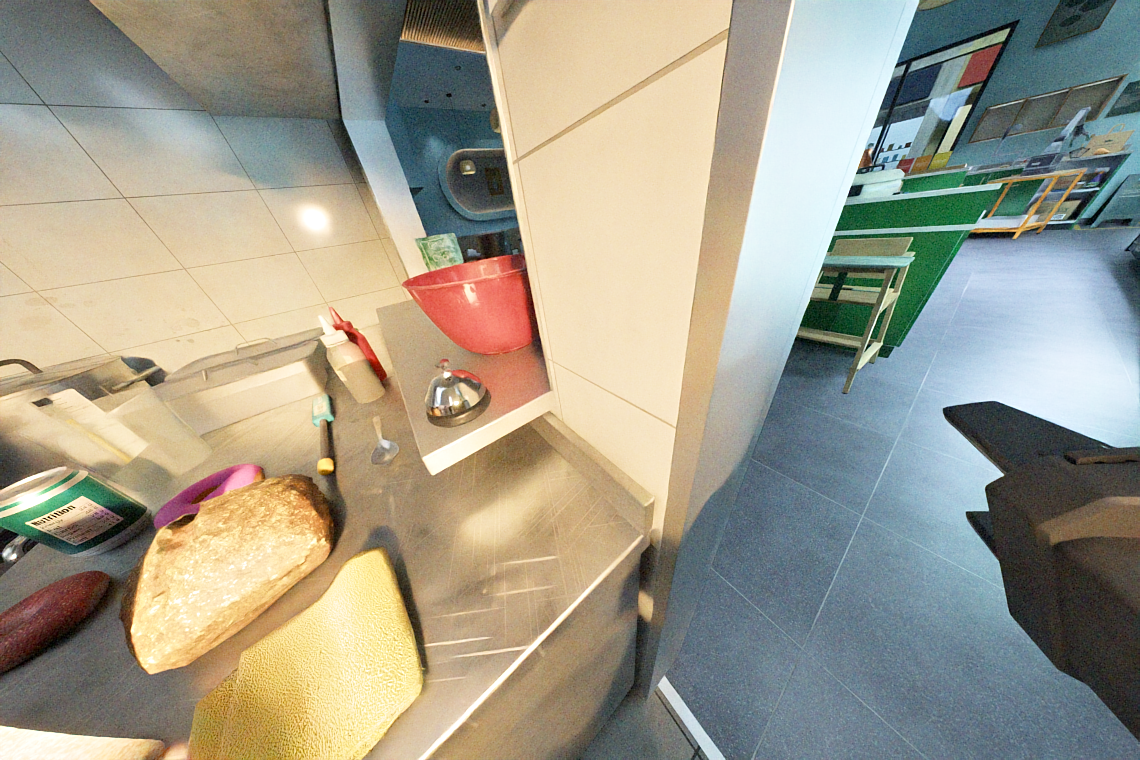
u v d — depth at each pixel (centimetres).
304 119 89.6
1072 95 345.7
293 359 62.2
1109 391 130.2
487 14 18.3
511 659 20.2
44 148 67.5
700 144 11.5
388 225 101.4
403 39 339.6
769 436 137.3
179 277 86.4
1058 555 10.0
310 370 63.8
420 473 38.1
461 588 24.8
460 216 602.1
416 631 22.5
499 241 75.8
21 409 57.9
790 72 9.3
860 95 13.2
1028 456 11.9
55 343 78.0
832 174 14.7
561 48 14.9
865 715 63.1
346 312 114.6
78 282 76.7
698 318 14.8
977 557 84.5
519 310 40.2
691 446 19.3
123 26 45.9
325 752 16.4
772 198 11.7
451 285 34.9
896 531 93.7
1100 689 10.5
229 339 97.7
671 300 15.7
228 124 81.5
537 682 25.0
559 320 27.1
